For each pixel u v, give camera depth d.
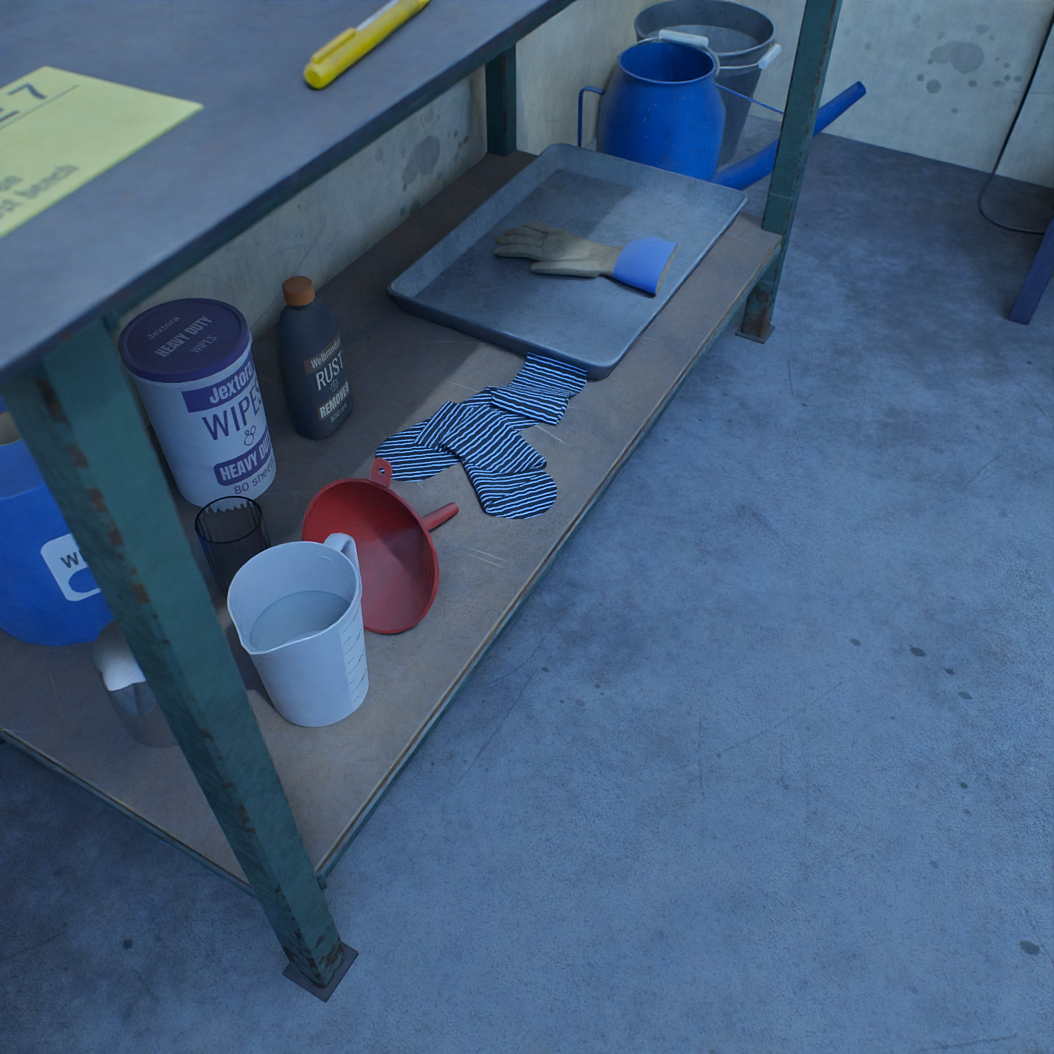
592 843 1.061
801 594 1.295
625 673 1.209
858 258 1.837
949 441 1.497
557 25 1.830
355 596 0.841
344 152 0.509
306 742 0.917
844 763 1.128
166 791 0.883
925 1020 0.943
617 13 2.031
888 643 1.242
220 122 0.465
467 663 0.980
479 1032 0.933
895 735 1.153
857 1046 0.927
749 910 1.013
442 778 1.112
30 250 0.390
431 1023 0.939
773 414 1.537
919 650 1.235
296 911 0.821
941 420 1.530
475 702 1.180
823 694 1.190
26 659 0.978
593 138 2.154
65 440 0.422
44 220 0.405
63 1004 0.948
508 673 1.208
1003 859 1.051
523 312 1.371
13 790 1.099
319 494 0.975
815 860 1.050
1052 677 1.209
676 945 0.989
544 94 1.885
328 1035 0.931
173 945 0.986
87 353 0.411
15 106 0.471
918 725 1.162
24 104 0.473
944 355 1.641
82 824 1.073
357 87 0.491
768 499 1.412
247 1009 0.946
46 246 0.392
